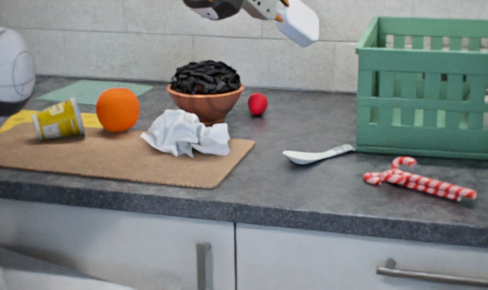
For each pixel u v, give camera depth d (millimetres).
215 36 1714
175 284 1213
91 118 1519
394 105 1282
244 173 1234
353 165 1262
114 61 1791
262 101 1517
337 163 1271
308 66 1677
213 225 1166
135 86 1738
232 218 1133
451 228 1053
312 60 1671
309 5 1639
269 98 1639
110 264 1233
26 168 1257
